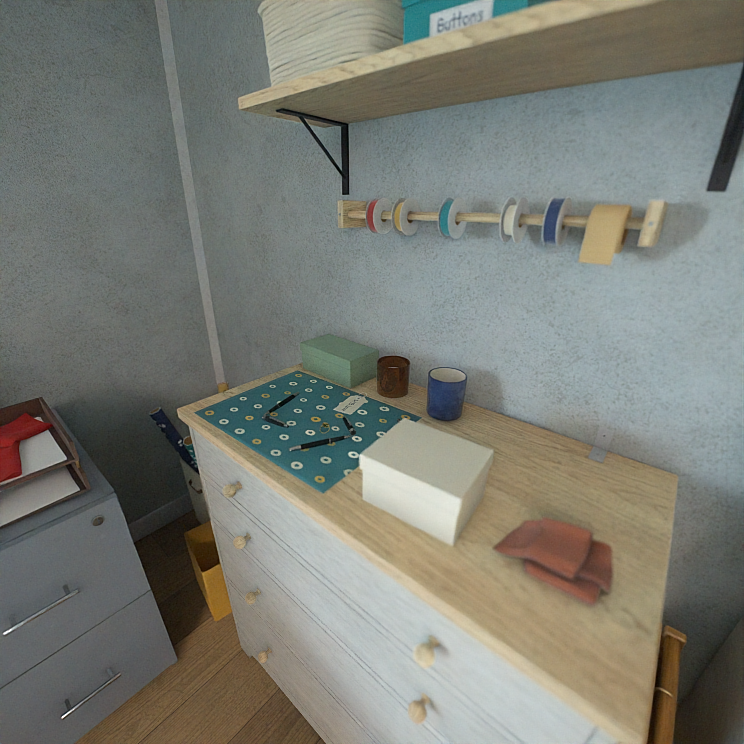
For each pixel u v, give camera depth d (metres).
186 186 1.360
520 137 0.641
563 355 0.707
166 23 1.172
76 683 0.885
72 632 0.848
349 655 0.662
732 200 0.495
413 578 0.447
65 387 1.238
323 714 0.862
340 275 1.026
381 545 0.491
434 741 0.560
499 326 0.773
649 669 0.353
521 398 0.789
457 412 0.777
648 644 0.375
